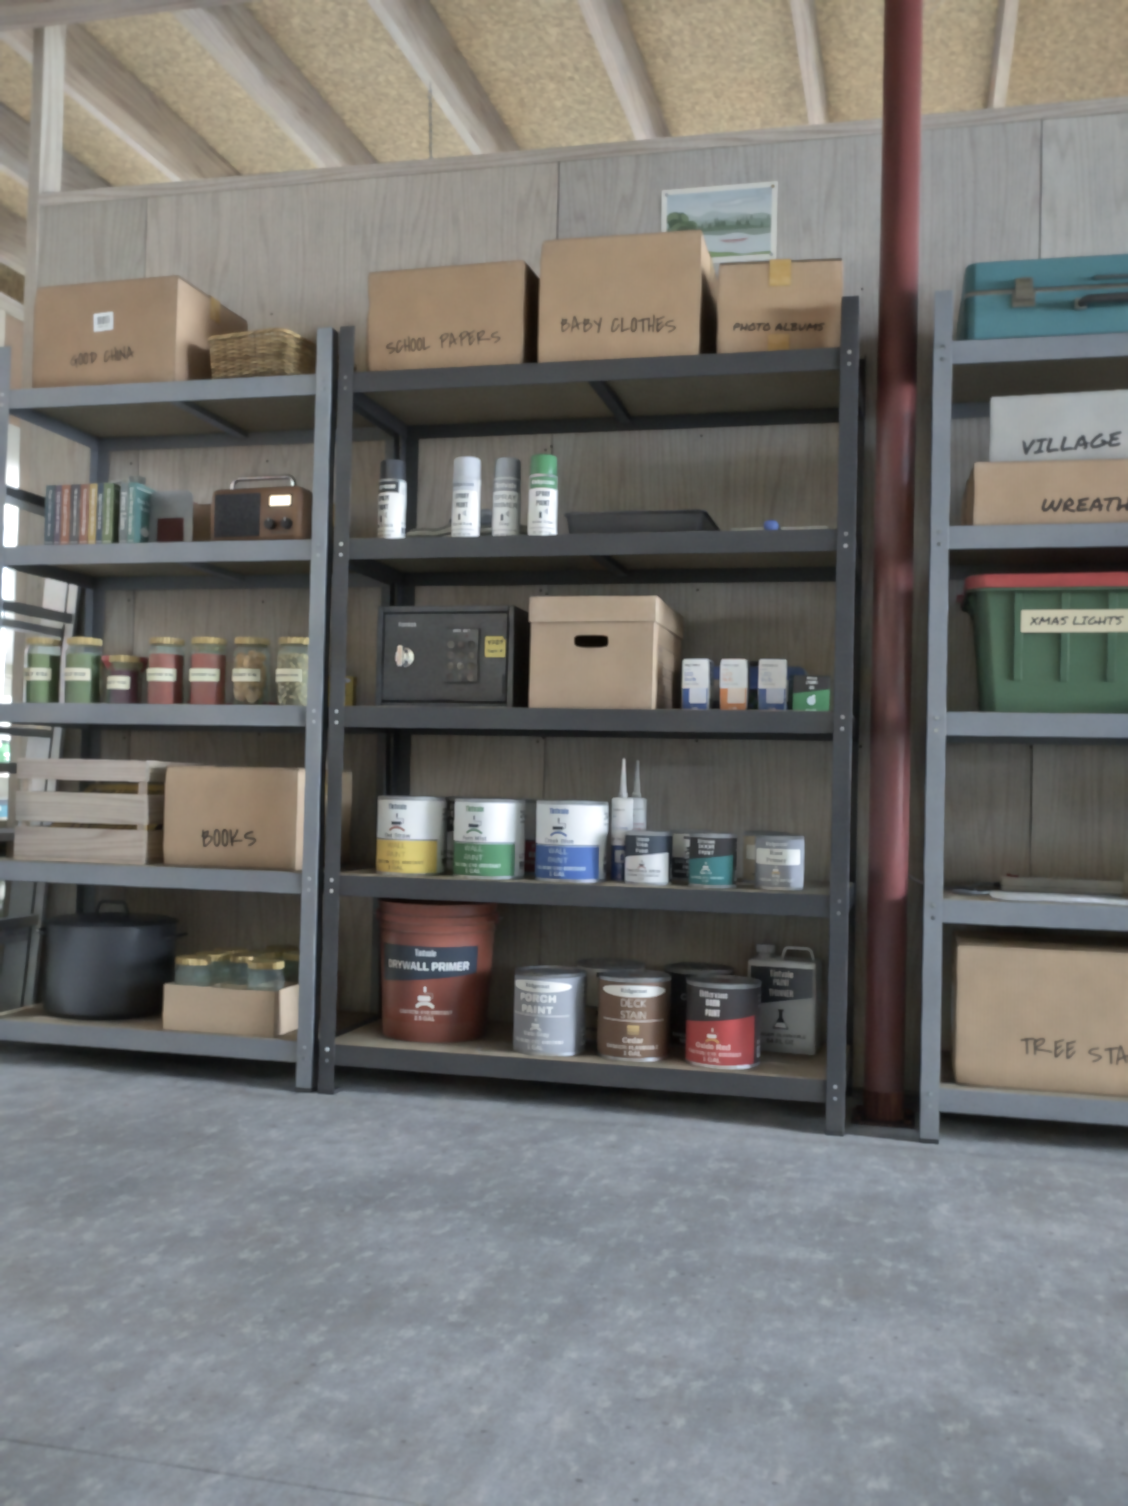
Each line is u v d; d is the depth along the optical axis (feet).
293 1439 5.158
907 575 10.408
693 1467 5.017
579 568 11.897
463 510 10.893
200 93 17.058
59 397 11.585
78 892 12.983
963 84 16.406
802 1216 8.011
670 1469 4.998
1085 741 10.974
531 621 10.626
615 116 17.392
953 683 11.260
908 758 10.413
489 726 10.607
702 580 11.740
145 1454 5.017
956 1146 9.691
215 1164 8.798
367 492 12.526
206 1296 6.557
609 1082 10.304
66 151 18.716
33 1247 7.178
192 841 11.362
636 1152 9.329
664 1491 4.841
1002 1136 10.007
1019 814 11.109
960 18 15.013
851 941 11.370
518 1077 10.471
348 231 12.645
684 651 11.794
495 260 12.300
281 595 12.697
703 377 10.748
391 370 10.884
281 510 11.395
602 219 12.077
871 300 11.506
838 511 10.015
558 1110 10.482
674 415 11.839
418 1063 10.664
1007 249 11.258
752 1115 10.469
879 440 10.498
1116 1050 9.603
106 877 11.349
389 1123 9.959
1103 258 9.662
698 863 10.388
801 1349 6.101
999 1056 9.781
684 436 11.848
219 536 11.559
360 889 10.818
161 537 12.585
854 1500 4.811
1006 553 10.664
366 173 12.615
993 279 9.822
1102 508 9.667
